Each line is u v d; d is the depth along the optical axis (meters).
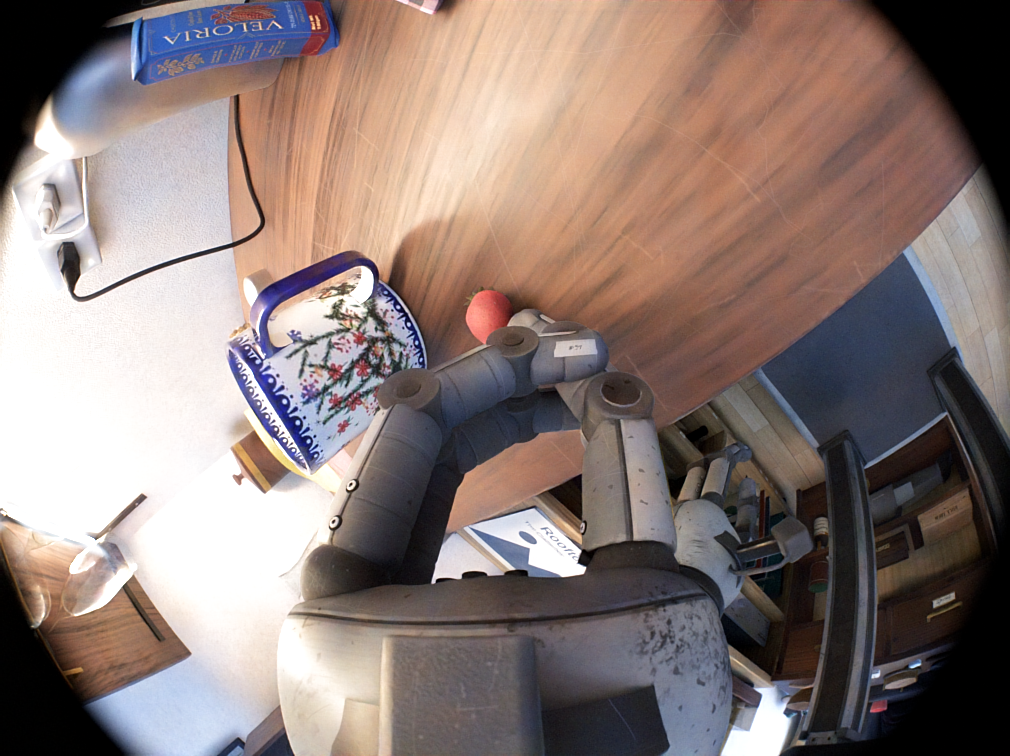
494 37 0.092
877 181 0.051
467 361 0.096
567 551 0.581
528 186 0.126
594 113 0.096
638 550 0.062
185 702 0.323
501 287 0.161
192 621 0.455
